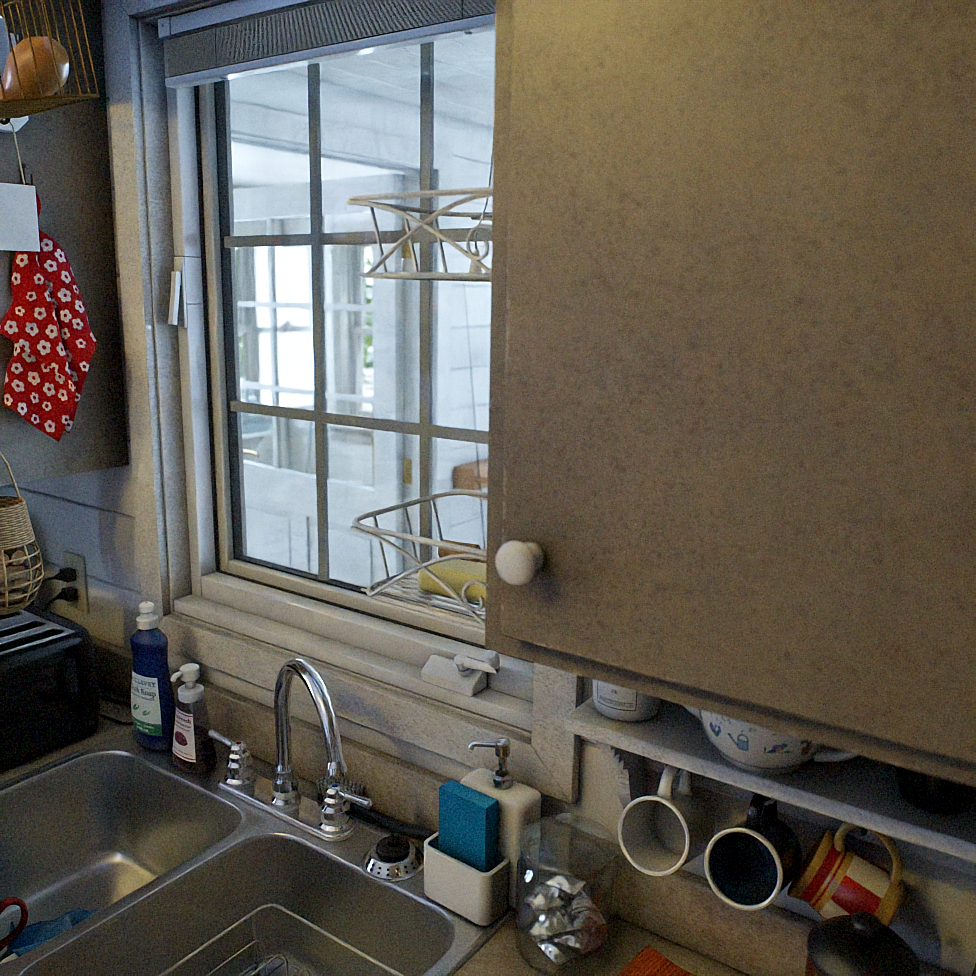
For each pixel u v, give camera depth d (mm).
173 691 1577
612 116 623
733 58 570
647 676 702
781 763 843
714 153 587
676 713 988
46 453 1449
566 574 707
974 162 503
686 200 603
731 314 598
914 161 521
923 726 570
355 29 1156
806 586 599
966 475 532
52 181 1396
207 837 1373
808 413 580
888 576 567
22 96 966
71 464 1487
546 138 655
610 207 635
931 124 512
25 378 1385
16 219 1312
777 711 645
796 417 584
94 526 1674
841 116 539
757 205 576
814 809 829
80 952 1051
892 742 601
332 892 1222
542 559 713
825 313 563
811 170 554
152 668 1449
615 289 643
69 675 1466
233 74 1292
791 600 606
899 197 528
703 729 952
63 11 964
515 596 739
